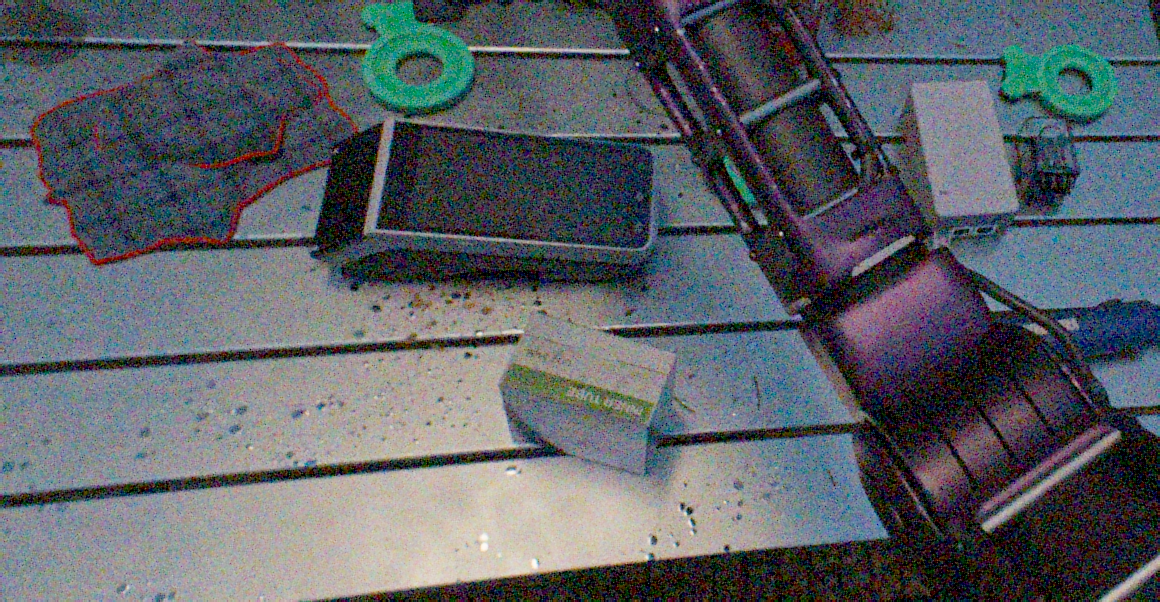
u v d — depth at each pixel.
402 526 0.718
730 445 0.777
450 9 0.493
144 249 0.768
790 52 0.920
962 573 0.415
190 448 0.719
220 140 0.782
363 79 0.860
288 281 0.778
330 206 0.762
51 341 0.736
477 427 0.753
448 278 0.798
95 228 0.768
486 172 0.773
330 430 0.737
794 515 0.762
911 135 0.907
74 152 0.790
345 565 0.703
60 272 0.756
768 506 0.762
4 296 0.744
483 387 0.766
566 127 0.871
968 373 0.445
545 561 0.722
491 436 0.752
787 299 0.482
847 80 0.942
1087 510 0.375
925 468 0.422
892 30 0.977
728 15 0.485
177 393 0.733
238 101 0.788
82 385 0.726
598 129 0.876
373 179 0.749
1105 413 0.419
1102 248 0.909
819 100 0.504
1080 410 0.433
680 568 1.153
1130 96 0.991
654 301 0.816
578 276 0.803
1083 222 0.926
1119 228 0.922
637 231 0.786
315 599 0.692
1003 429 0.429
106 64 0.830
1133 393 0.853
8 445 0.705
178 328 0.752
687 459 0.767
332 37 0.872
